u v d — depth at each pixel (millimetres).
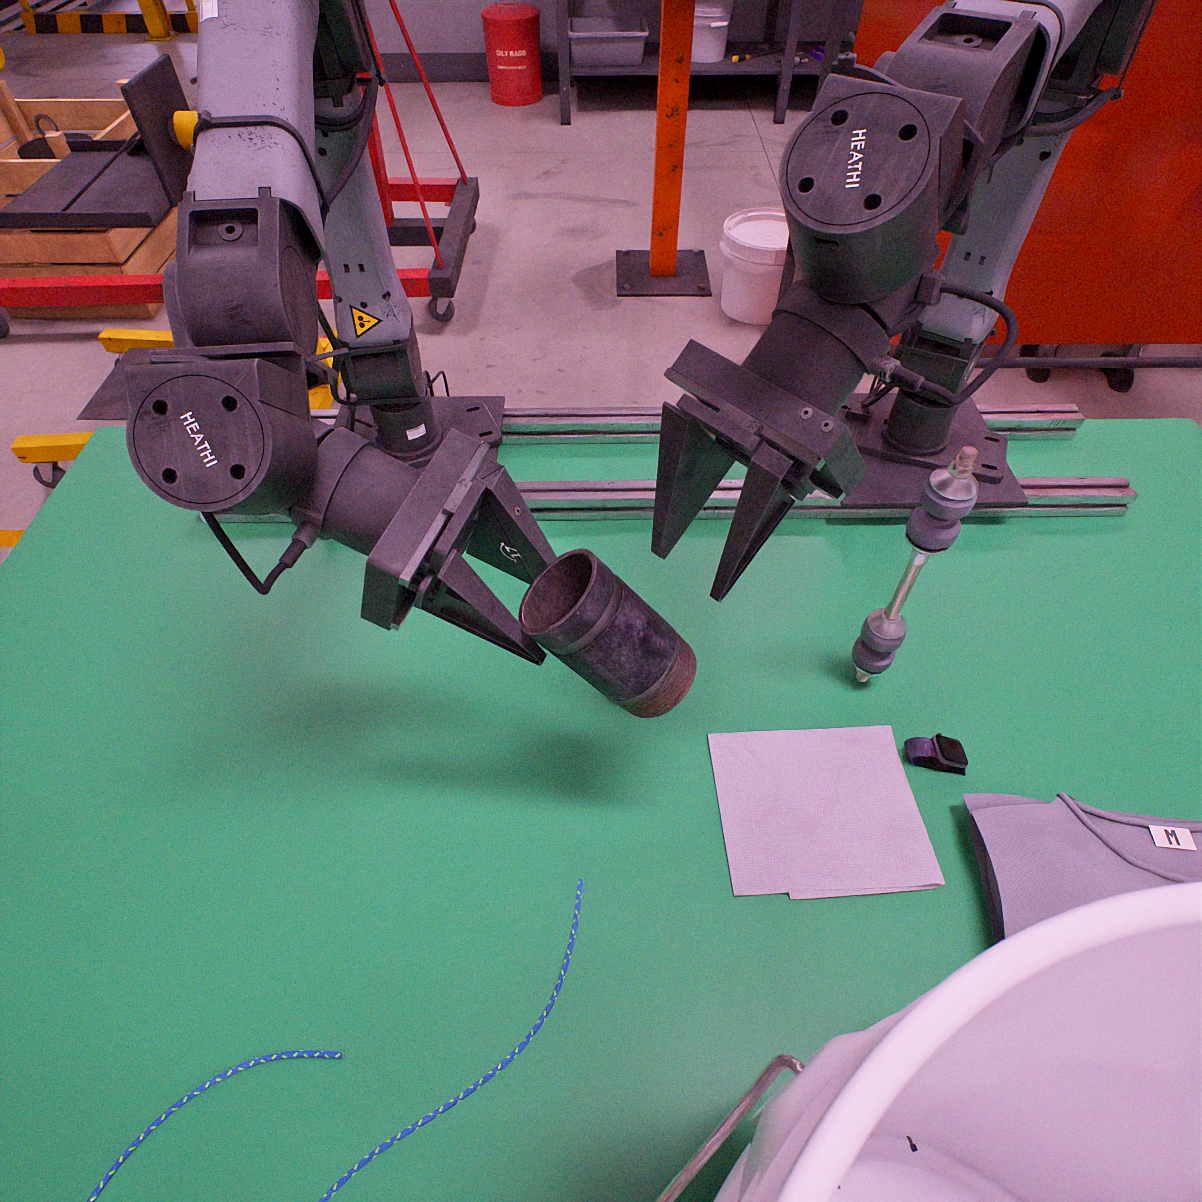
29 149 2411
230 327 370
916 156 283
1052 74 506
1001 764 594
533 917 521
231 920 521
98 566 739
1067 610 696
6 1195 424
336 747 608
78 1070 463
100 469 834
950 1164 429
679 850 551
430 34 4022
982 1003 157
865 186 289
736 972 497
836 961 501
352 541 400
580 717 624
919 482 757
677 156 2405
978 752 601
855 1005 484
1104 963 187
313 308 416
